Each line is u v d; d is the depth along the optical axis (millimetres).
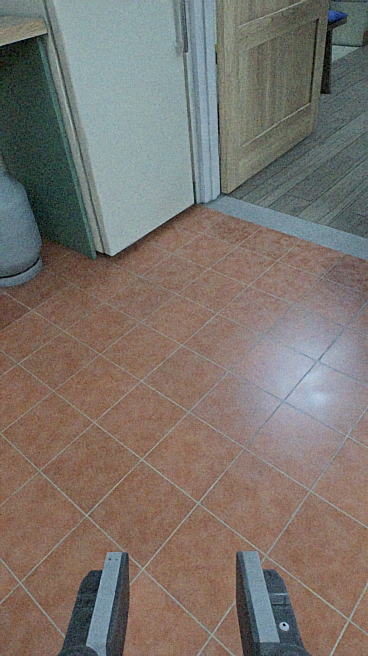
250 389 1414
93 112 1604
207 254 1977
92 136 1640
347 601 972
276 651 114
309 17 2338
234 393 1408
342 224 2059
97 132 1649
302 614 962
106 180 1767
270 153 2540
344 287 1734
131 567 1060
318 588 995
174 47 1765
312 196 2271
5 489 1236
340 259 1867
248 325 1626
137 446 1299
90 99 1575
